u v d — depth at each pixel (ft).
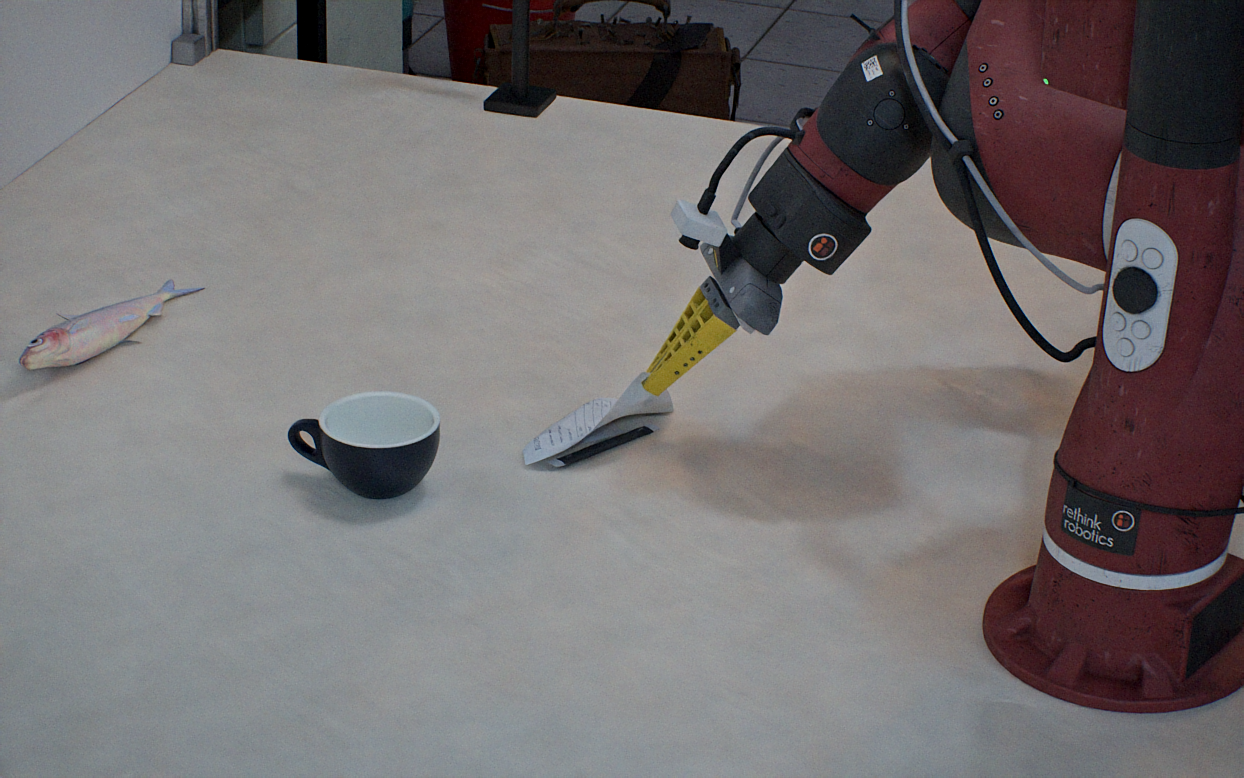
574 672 6.771
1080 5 6.467
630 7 18.522
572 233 9.019
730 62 15.009
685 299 8.606
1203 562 6.638
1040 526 7.426
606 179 9.408
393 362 8.197
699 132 9.790
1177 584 6.631
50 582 7.075
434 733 6.529
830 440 7.829
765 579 7.168
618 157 9.577
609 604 7.048
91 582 7.081
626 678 6.752
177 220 9.057
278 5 12.507
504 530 7.360
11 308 8.466
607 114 9.919
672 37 15.039
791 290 8.678
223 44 12.494
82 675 6.702
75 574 7.113
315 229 9.011
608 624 6.965
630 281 8.711
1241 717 6.627
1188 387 6.452
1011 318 8.536
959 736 6.552
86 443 7.726
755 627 6.965
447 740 6.504
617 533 7.358
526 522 7.399
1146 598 6.635
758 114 16.898
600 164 9.520
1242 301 6.436
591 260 8.841
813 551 7.295
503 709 6.624
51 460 7.637
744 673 6.780
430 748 6.474
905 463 7.719
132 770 6.360
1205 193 6.275
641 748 6.492
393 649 6.843
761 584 7.146
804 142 7.402
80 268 8.725
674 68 14.960
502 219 9.105
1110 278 6.467
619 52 14.937
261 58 10.356
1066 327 8.490
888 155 7.324
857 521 7.435
